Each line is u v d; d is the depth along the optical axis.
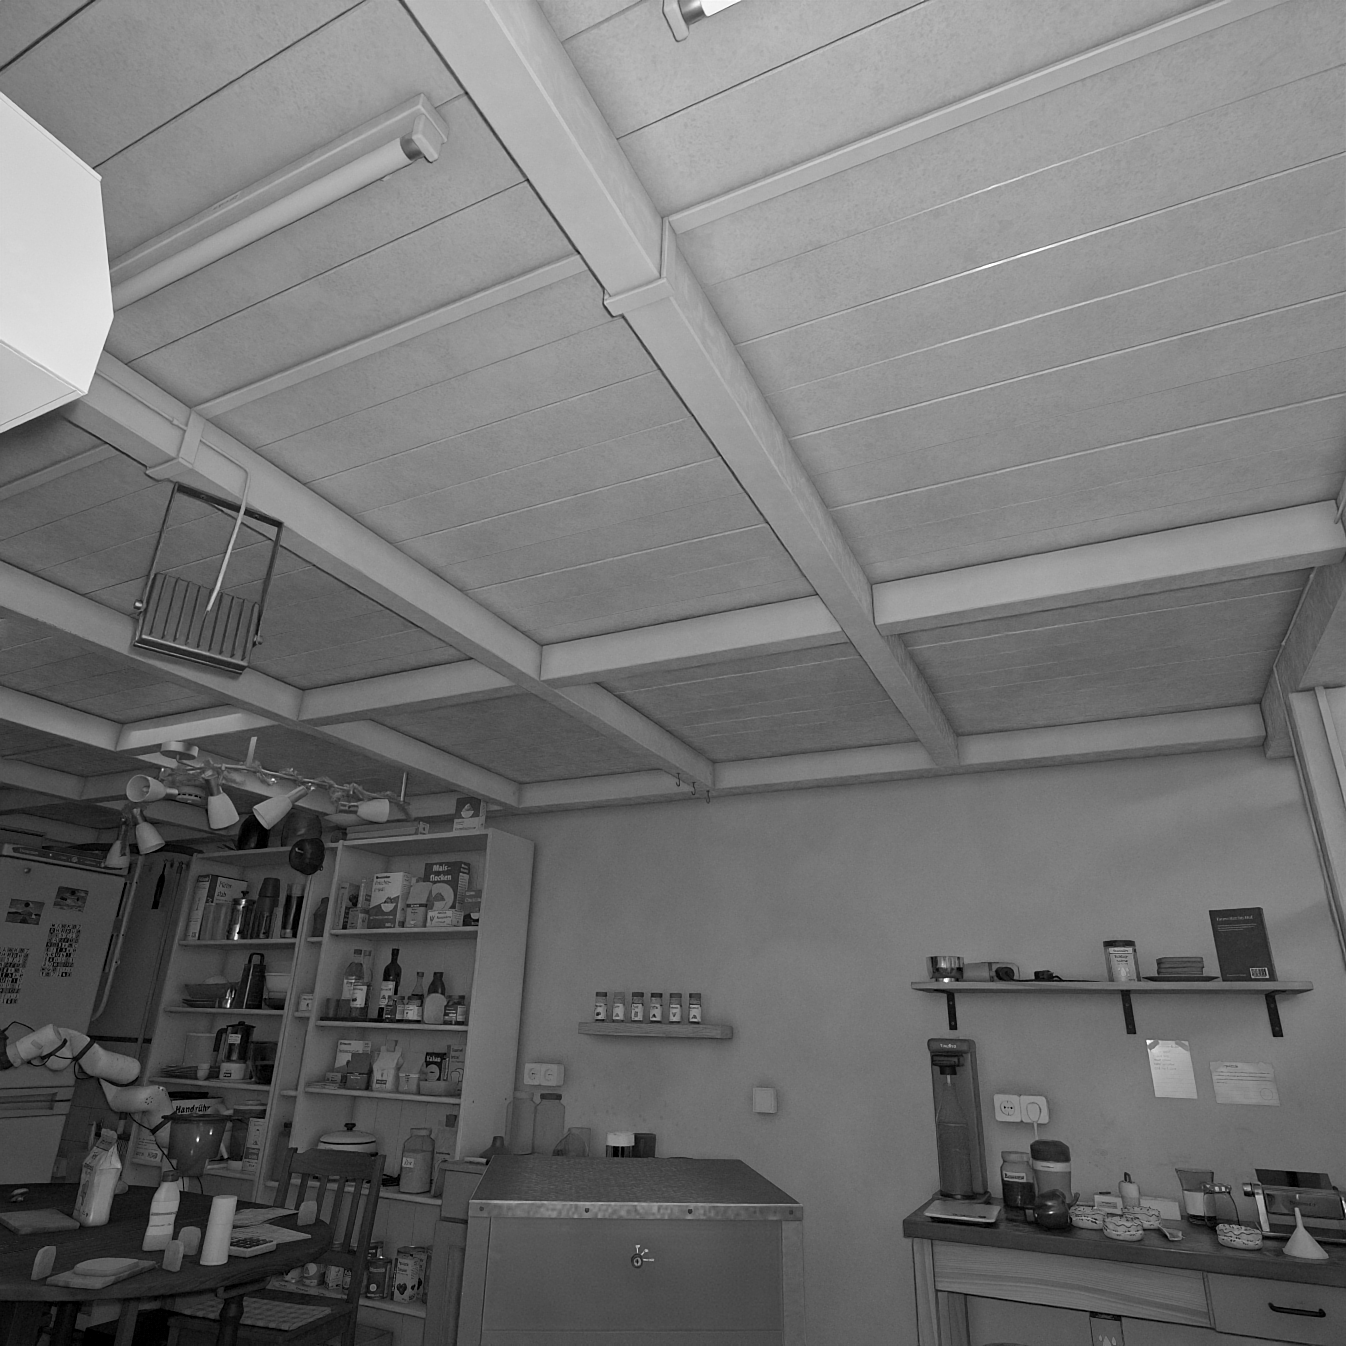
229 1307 2.443
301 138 1.012
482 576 1.997
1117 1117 2.479
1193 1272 1.944
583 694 2.502
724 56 0.916
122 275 1.175
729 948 3.155
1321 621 1.827
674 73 0.934
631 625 2.214
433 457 1.582
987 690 2.550
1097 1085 2.526
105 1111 4.237
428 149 0.955
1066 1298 2.027
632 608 2.121
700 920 3.241
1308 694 2.099
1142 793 2.740
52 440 1.561
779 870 3.174
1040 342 1.278
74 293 0.486
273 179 1.043
